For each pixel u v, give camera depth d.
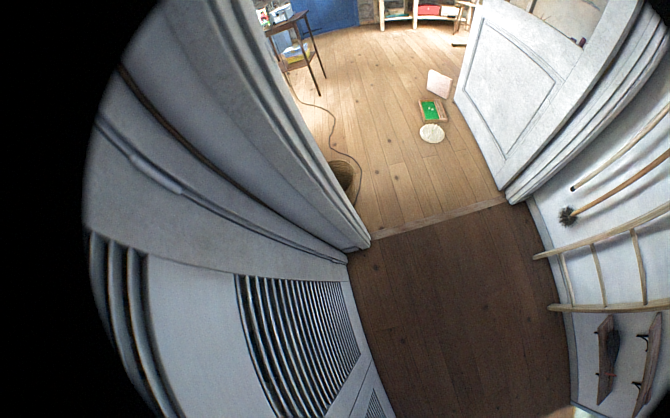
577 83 0.438
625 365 0.315
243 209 0.301
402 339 0.946
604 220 0.624
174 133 0.132
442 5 2.177
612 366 0.376
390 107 1.541
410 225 1.179
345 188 1.233
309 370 0.338
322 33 2.373
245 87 0.147
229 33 0.086
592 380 0.523
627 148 0.371
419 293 1.042
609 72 0.295
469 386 0.821
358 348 0.756
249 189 0.334
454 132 1.448
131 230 0.060
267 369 0.217
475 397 0.785
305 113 1.537
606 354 0.445
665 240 0.262
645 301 0.288
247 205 0.318
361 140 1.406
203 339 0.123
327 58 1.939
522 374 0.820
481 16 0.759
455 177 1.302
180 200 0.153
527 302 1.004
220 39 0.081
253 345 0.695
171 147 0.125
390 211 1.211
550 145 0.752
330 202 0.482
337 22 2.260
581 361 0.689
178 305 0.107
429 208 1.221
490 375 0.841
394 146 1.386
